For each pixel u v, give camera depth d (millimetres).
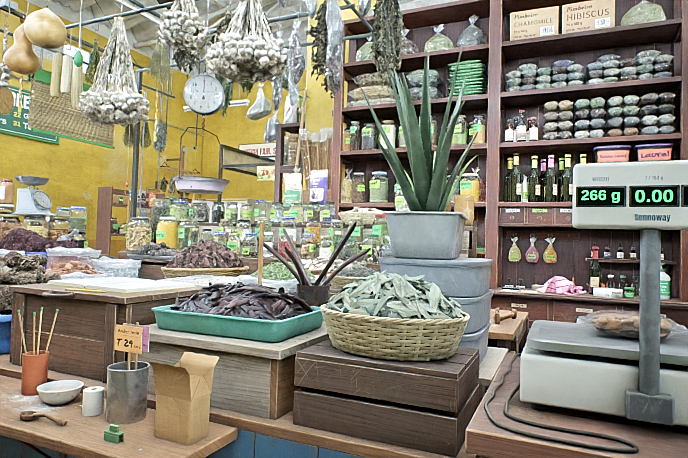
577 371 777
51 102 4127
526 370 807
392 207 3694
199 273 2211
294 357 1189
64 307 1448
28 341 1507
